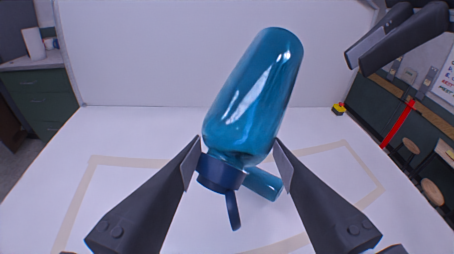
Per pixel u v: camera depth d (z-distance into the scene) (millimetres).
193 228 271
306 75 786
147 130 491
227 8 499
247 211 346
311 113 871
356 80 2611
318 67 781
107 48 404
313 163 541
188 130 555
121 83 502
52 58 471
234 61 631
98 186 251
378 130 2126
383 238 270
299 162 91
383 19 102
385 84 1993
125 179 308
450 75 987
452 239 194
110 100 515
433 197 643
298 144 621
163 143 467
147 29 438
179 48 526
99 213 201
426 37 73
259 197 390
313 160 554
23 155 450
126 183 300
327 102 967
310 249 265
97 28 347
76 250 112
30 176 145
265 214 346
